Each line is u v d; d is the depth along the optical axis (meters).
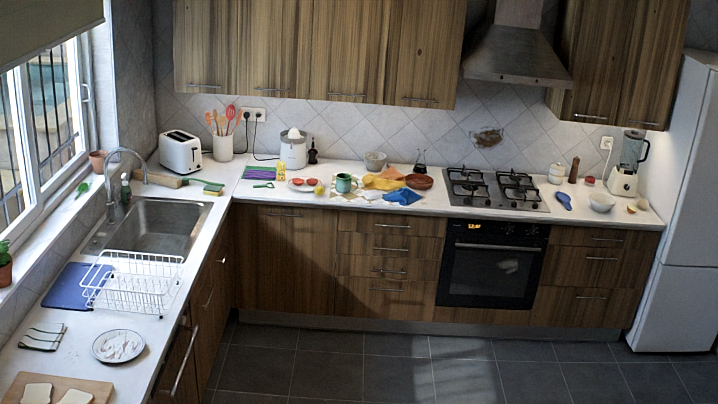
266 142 3.889
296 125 3.839
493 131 3.835
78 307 2.339
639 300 3.715
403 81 3.367
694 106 3.169
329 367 3.535
